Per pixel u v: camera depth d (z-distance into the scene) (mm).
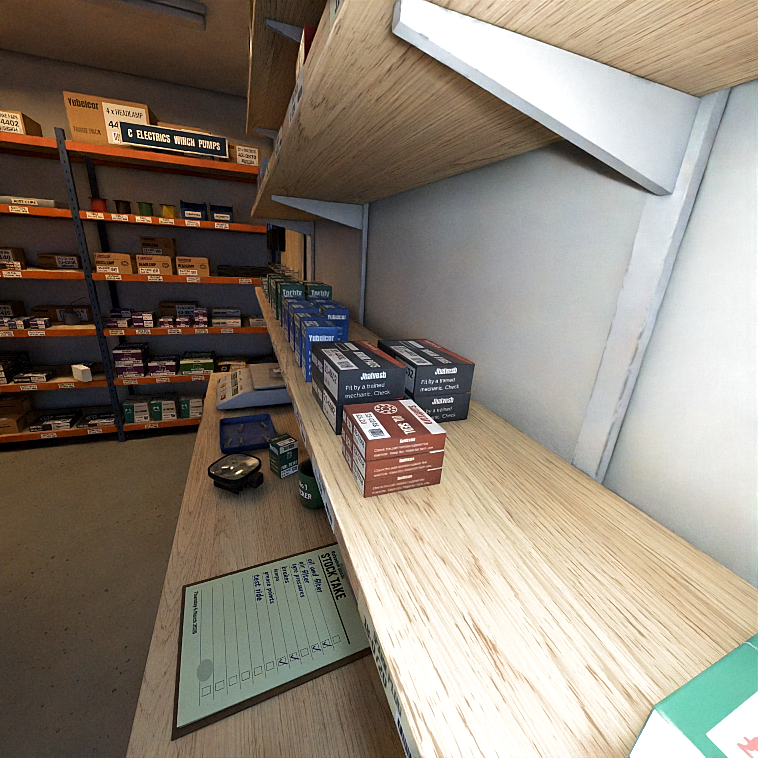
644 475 283
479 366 477
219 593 606
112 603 1496
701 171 231
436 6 155
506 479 299
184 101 2490
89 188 2470
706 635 180
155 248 2519
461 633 174
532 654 166
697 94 218
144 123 2155
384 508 256
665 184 234
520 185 388
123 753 1062
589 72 190
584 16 157
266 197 812
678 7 147
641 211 273
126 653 1319
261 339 3229
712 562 227
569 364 343
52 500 2049
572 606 191
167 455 2551
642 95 206
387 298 766
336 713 463
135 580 1604
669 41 170
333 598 611
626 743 137
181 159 2242
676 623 185
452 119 284
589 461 312
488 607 188
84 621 1419
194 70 2230
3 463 2343
